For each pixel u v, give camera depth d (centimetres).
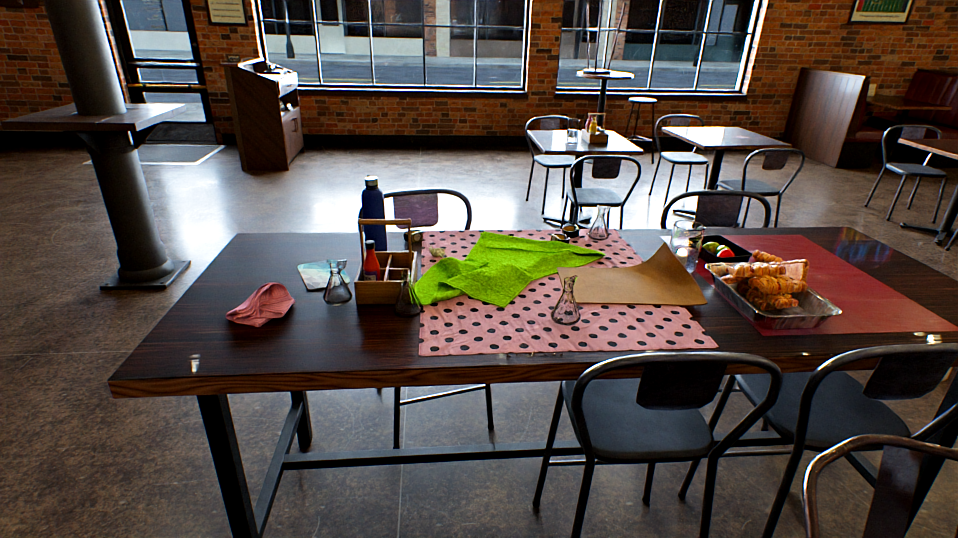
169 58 673.0
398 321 140.9
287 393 254.0
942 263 414.4
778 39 719.2
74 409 240.7
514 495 203.4
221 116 695.2
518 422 239.9
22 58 646.5
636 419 150.7
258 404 246.5
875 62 745.1
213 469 211.3
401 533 187.4
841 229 213.1
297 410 207.9
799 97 740.8
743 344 135.2
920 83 744.2
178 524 188.7
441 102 713.2
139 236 338.2
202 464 213.5
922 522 197.9
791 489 209.8
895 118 762.1
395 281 146.5
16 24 631.0
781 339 137.9
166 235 425.1
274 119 579.9
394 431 219.0
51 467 210.5
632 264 177.4
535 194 548.9
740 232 207.3
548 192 556.3
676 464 219.8
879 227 484.6
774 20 708.2
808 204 541.2
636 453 138.1
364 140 724.8
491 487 206.6
